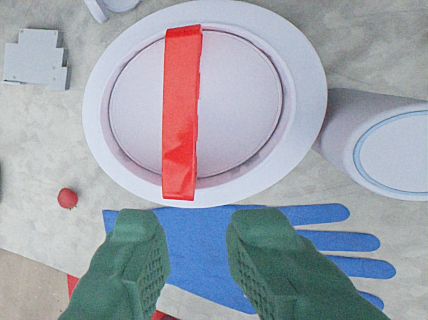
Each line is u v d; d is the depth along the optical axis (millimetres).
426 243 345
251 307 404
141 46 293
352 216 359
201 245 412
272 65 281
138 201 432
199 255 415
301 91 258
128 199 436
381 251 357
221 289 411
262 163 268
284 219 140
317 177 362
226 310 417
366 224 356
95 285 140
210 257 411
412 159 213
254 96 293
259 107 294
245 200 388
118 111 336
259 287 130
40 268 1532
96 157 323
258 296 132
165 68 242
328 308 114
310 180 365
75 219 469
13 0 449
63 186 467
